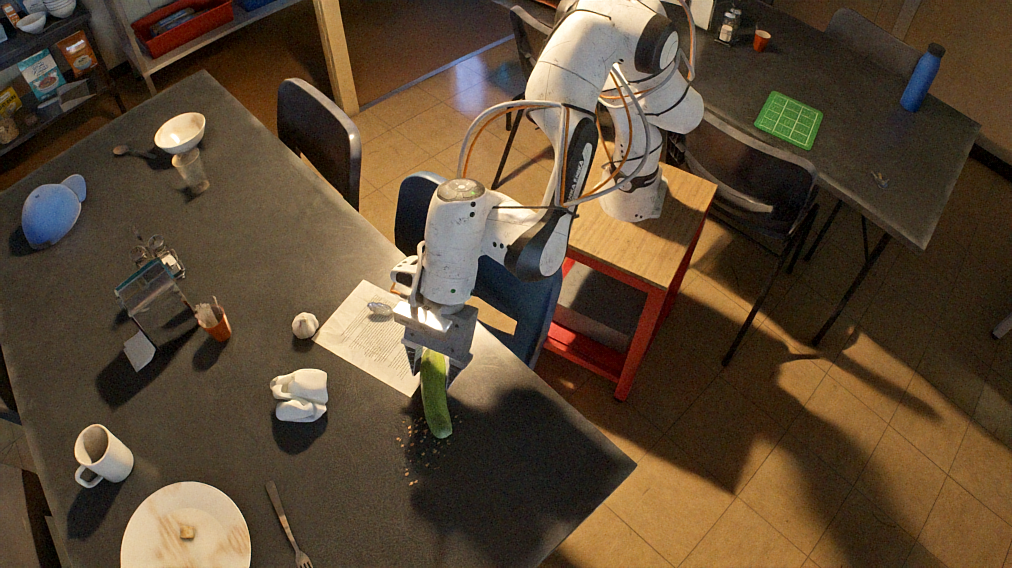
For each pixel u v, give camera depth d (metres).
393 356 1.073
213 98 1.618
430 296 0.886
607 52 0.828
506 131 2.634
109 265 1.222
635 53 0.870
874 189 1.352
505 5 1.911
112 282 1.190
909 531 1.490
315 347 1.086
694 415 1.782
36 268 1.224
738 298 2.054
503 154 2.294
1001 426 1.677
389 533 0.877
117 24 2.782
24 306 1.151
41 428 0.963
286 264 1.211
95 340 1.094
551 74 0.829
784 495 1.605
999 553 1.416
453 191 0.822
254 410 1.005
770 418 1.764
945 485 1.567
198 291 1.170
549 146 2.566
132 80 3.128
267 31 3.353
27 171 2.646
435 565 0.846
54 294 1.172
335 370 1.056
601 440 0.969
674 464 1.687
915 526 1.497
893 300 2.037
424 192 1.259
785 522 1.554
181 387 1.031
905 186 1.365
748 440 1.722
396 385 1.037
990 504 1.511
